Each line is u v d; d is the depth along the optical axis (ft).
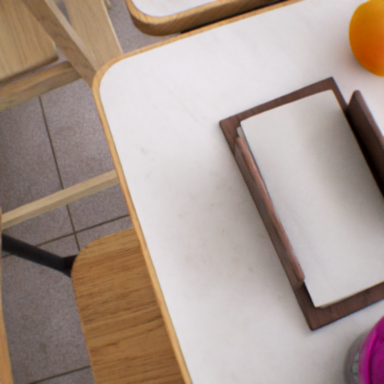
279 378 1.565
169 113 1.783
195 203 1.706
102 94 1.816
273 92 1.777
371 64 1.651
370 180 1.634
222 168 1.727
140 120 1.784
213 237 1.677
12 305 4.148
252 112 1.741
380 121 1.730
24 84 2.760
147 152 1.756
